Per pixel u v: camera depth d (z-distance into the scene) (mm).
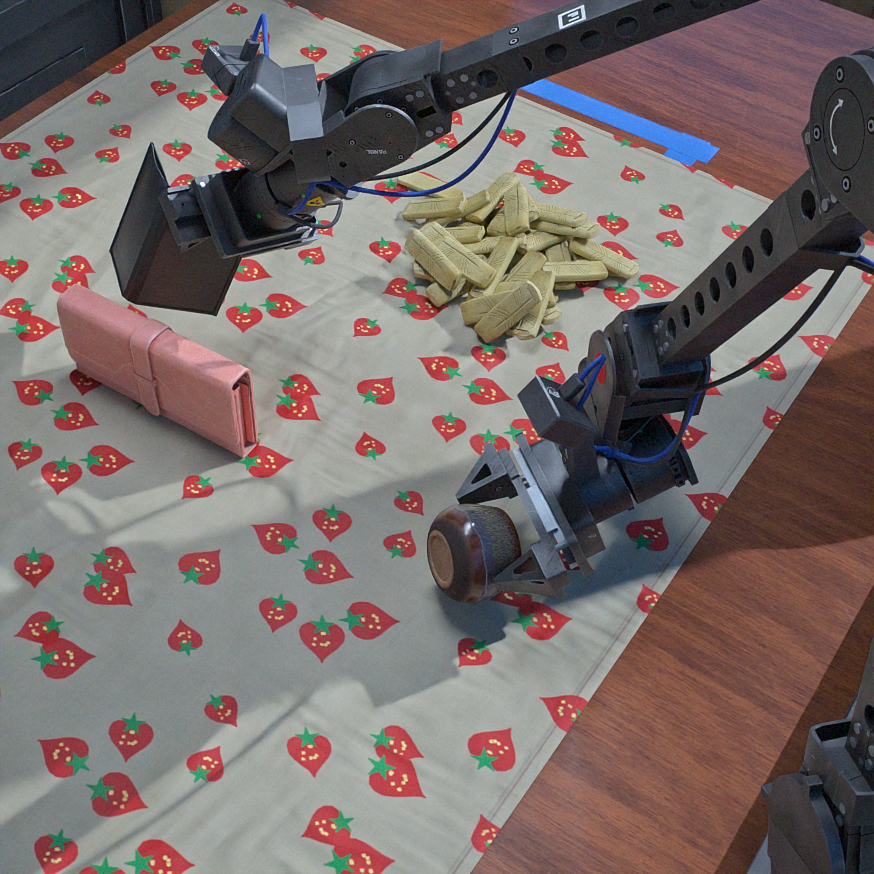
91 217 1349
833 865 677
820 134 576
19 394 1179
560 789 941
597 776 949
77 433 1150
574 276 1273
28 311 1252
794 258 680
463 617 1036
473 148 1454
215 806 921
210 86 1516
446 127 957
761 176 1442
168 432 1155
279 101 962
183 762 943
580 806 933
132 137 1444
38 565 1054
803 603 1058
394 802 928
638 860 907
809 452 1169
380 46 1586
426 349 1237
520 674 1003
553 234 1317
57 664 993
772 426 1187
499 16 1646
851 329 1280
